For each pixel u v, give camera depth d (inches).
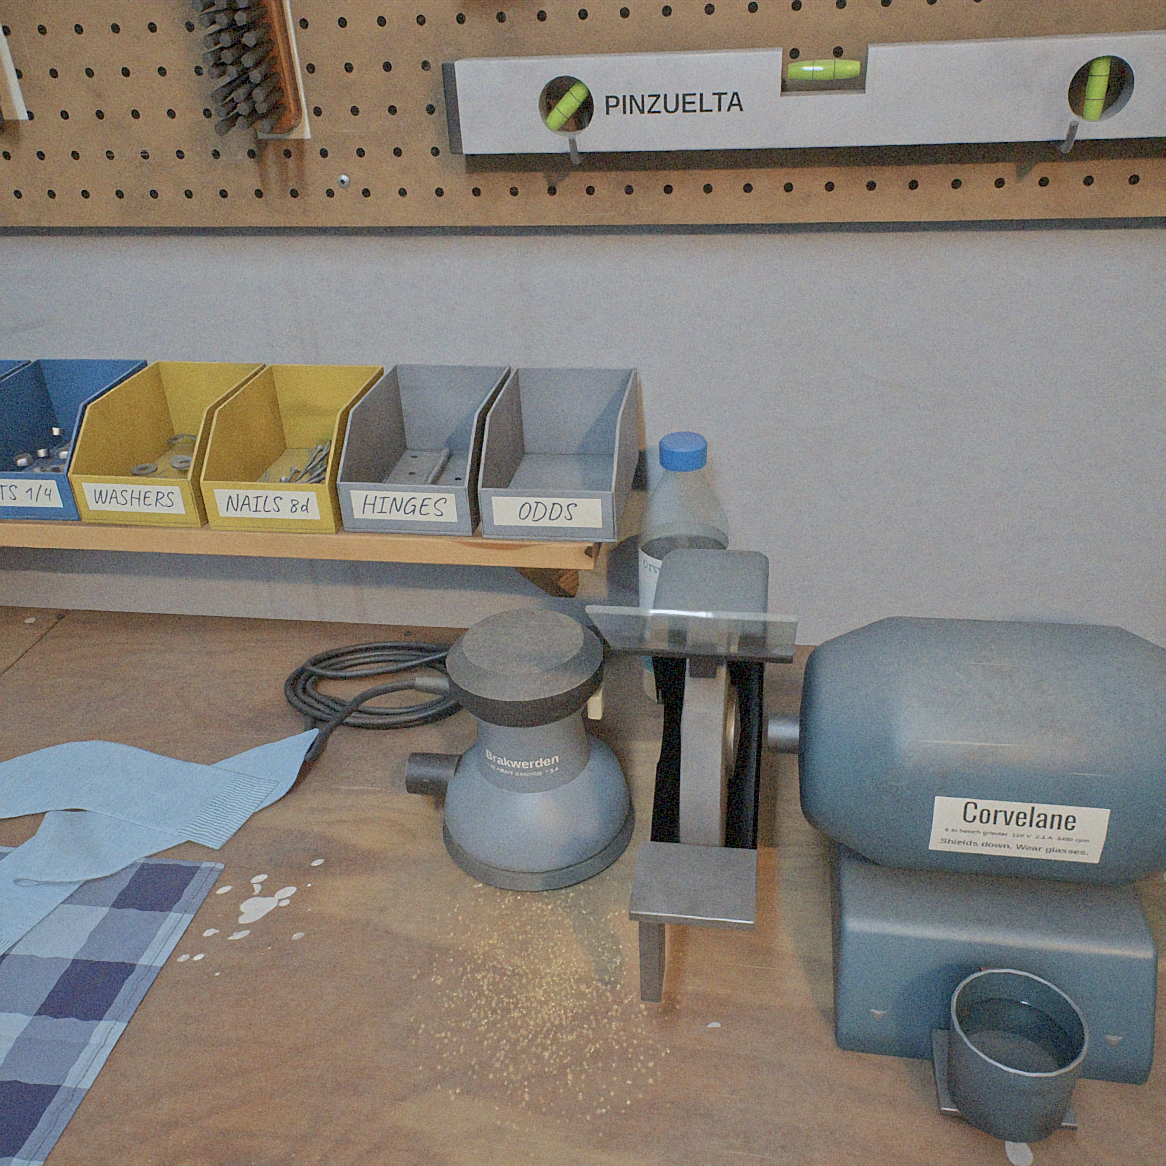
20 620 39.97
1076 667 21.30
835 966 24.11
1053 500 32.87
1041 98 25.68
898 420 32.43
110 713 34.88
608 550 35.99
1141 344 30.40
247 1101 23.06
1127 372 30.80
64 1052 24.26
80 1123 22.85
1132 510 32.65
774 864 28.07
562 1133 22.12
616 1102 22.64
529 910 27.11
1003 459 32.51
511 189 29.99
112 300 34.51
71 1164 22.11
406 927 26.83
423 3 28.16
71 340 35.39
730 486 34.25
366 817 30.23
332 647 37.55
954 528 33.77
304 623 38.95
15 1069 23.97
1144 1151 21.39
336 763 32.26
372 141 29.96
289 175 30.75
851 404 32.42
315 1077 23.46
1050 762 20.68
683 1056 23.48
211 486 30.00
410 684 27.96
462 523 29.52
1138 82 25.25
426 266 32.43
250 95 29.08
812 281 30.92
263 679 36.10
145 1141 22.43
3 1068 24.01
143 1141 22.43
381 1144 22.11
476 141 28.05
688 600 21.64
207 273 33.59
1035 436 32.04
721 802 22.01
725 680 21.56
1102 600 34.16
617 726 33.16
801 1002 24.51
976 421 32.10
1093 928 22.58
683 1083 22.94
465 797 27.99
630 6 27.46
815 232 30.29
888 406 32.28
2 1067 24.03
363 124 29.79
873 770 21.38
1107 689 20.95
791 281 31.01
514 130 27.78
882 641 22.37
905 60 25.73
